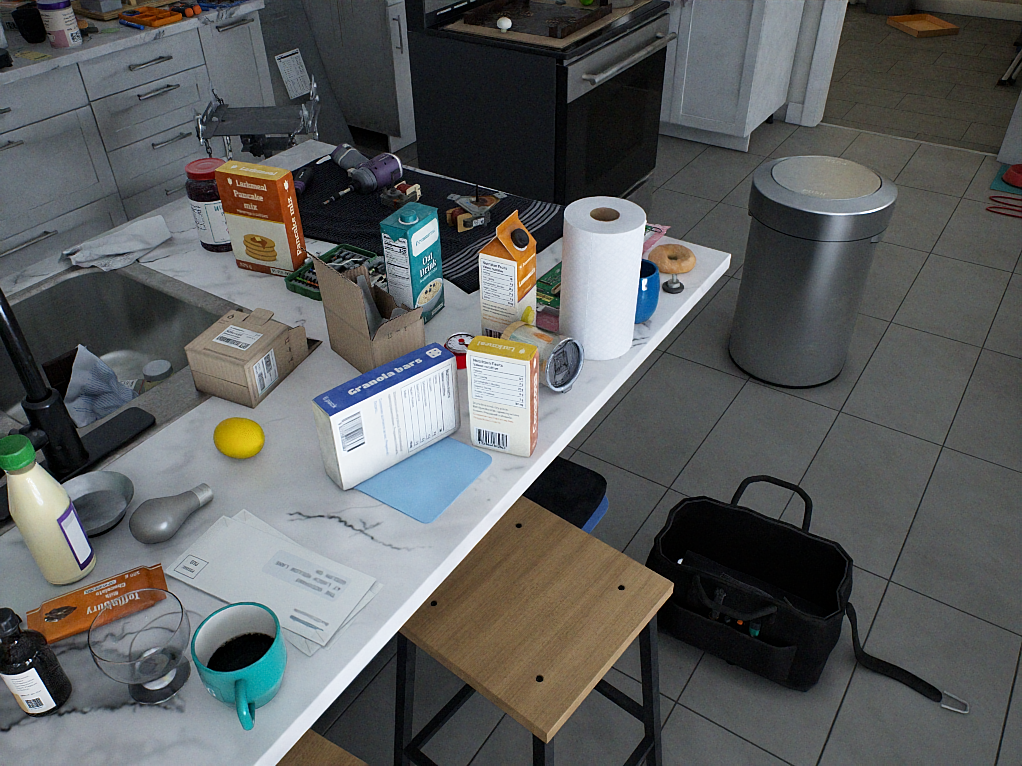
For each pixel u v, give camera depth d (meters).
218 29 3.199
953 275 3.356
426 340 1.433
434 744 1.835
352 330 1.318
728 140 4.384
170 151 3.249
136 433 1.242
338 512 1.118
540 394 1.311
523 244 1.292
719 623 1.874
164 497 1.081
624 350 1.388
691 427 2.653
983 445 2.566
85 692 0.914
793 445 2.579
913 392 2.774
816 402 2.741
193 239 1.736
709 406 2.733
